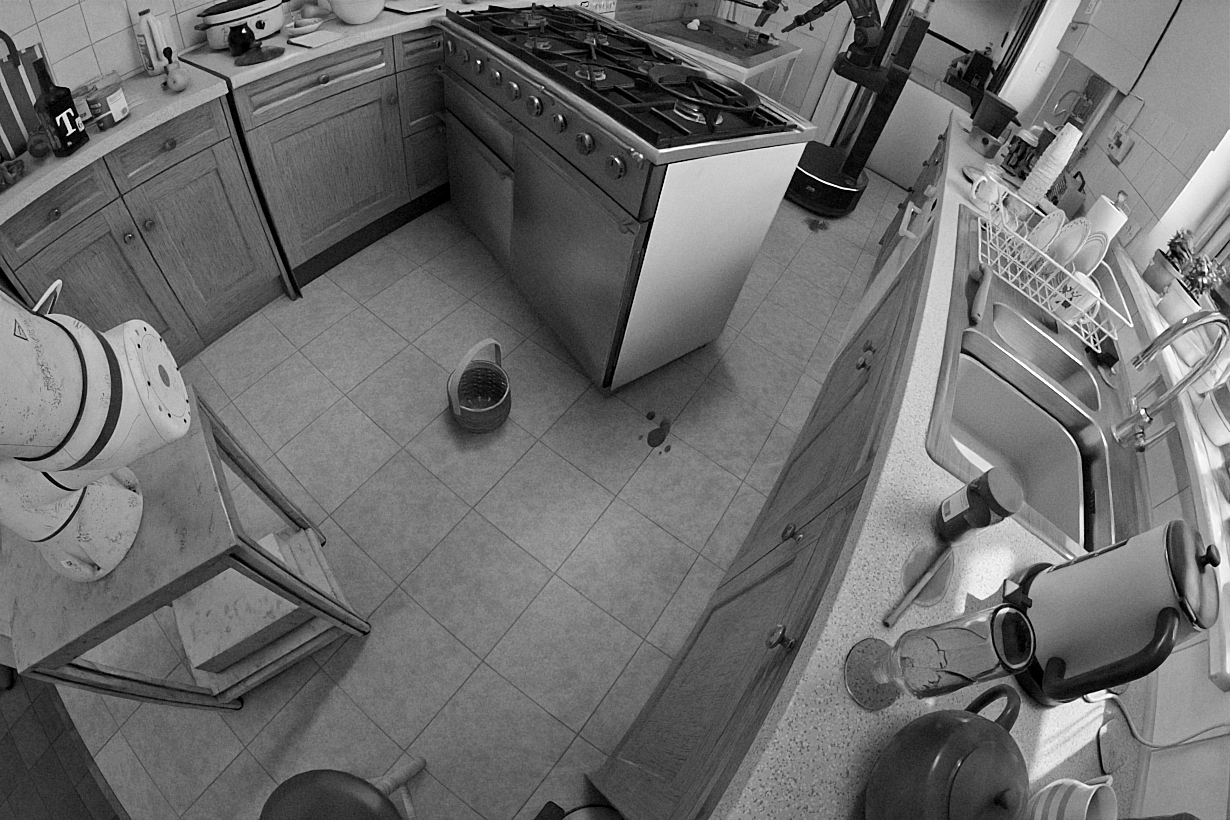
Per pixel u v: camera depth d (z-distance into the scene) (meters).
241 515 1.226
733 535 1.439
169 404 0.456
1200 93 0.648
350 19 1.301
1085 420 0.688
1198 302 0.669
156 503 0.551
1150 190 0.870
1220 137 0.564
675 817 0.434
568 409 1.626
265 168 1.304
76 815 0.584
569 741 1.044
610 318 1.349
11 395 0.211
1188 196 0.705
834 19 2.691
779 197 1.343
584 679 1.142
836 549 0.590
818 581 0.593
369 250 1.957
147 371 0.420
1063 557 0.497
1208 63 0.602
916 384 0.642
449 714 1.039
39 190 0.699
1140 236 0.882
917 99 2.792
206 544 0.539
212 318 1.436
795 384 1.845
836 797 0.326
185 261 1.244
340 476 1.360
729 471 1.572
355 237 1.878
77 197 0.827
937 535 0.498
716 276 1.480
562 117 1.128
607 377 1.556
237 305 1.566
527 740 1.032
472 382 1.560
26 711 0.682
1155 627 0.263
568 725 1.067
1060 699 0.308
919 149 3.007
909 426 0.592
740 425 1.689
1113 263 0.994
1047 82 2.073
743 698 0.531
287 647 0.934
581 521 1.402
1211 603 0.230
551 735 1.047
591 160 1.122
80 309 0.979
